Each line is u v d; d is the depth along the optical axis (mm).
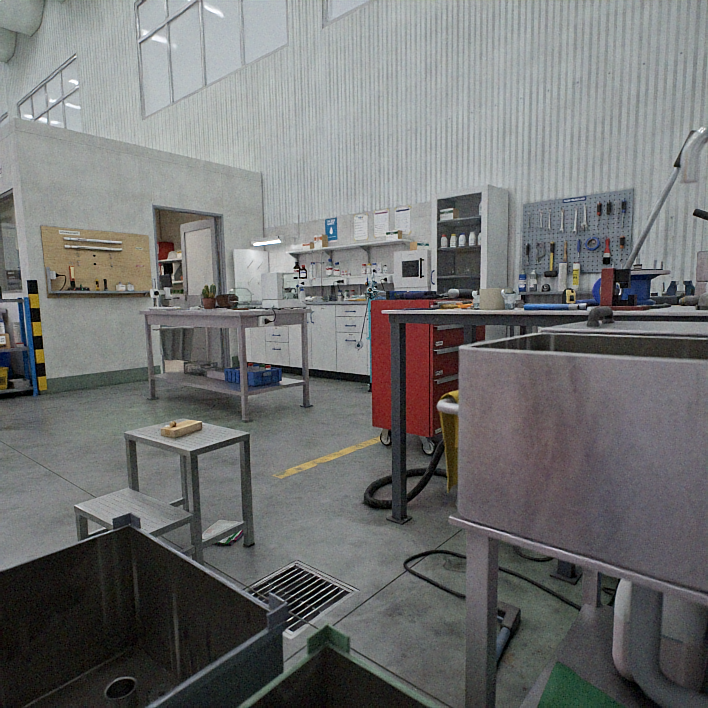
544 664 1252
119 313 5625
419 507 2200
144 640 1097
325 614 1467
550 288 4380
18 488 2512
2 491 2476
